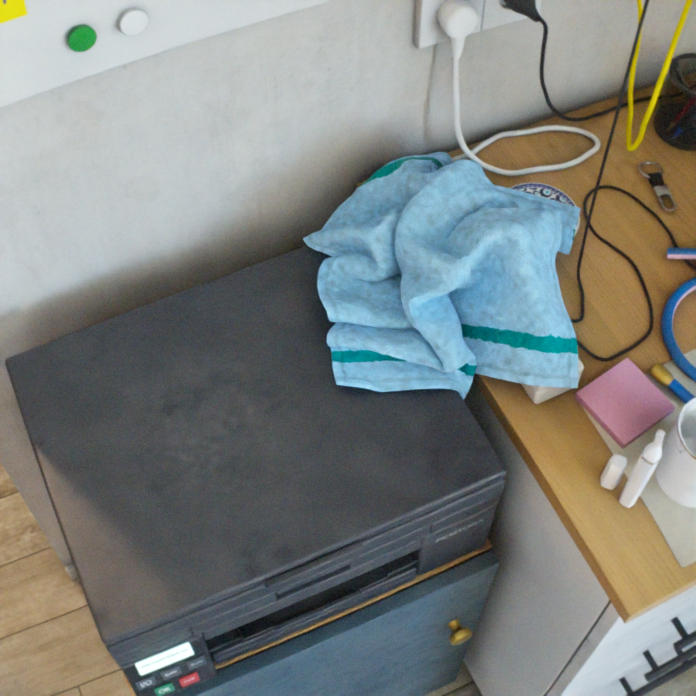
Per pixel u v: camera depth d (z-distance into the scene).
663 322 1.100
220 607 0.950
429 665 1.405
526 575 1.178
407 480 0.998
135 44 0.928
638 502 0.991
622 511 0.986
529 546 1.134
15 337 1.191
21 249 1.085
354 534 0.967
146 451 1.018
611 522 0.979
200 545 0.961
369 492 0.991
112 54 0.925
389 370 1.060
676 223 1.193
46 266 1.123
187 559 0.953
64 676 1.625
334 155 1.193
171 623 0.936
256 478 1.001
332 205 1.264
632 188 1.225
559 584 1.086
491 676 1.484
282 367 1.073
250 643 1.062
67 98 0.956
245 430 1.031
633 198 1.213
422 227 1.084
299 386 1.060
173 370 1.072
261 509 0.982
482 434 1.026
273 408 1.045
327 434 1.028
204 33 0.955
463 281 1.049
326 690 1.272
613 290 1.138
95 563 0.950
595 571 0.968
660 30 1.266
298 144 1.152
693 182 1.231
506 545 1.208
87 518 0.977
